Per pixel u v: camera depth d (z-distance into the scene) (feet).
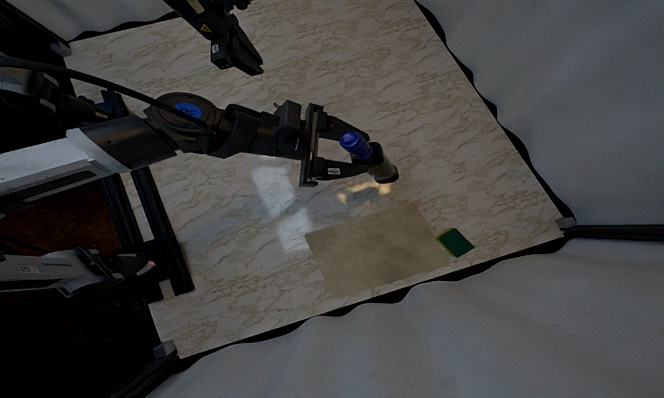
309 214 1.896
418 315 1.422
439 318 1.230
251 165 1.968
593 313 0.959
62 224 4.470
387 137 2.028
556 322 0.984
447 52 2.194
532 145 1.956
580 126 1.559
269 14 2.253
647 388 0.609
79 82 2.096
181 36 2.197
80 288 1.133
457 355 0.946
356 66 2.156
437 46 2.205
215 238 1.852
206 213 1.889
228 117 0.791
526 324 1.011
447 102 2.097
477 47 1.957
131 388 1.341
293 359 1.219
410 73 2.148
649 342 0.744
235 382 1.256
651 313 0.849
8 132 4.918
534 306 1.144
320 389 0.975
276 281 1.797
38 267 0.973
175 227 1.865
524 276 1.477
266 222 1.880
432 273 1.820
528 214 1.915
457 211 1.913
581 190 1.730
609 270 1.244
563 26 1.352
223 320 1.741
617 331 0.828
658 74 1.136
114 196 1.806
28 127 4.927
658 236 1.309
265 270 1.811
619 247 1.500
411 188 1.945
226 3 0.968
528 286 1.358
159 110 0.702
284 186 1.937
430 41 2.215
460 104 2.095
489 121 2.066
